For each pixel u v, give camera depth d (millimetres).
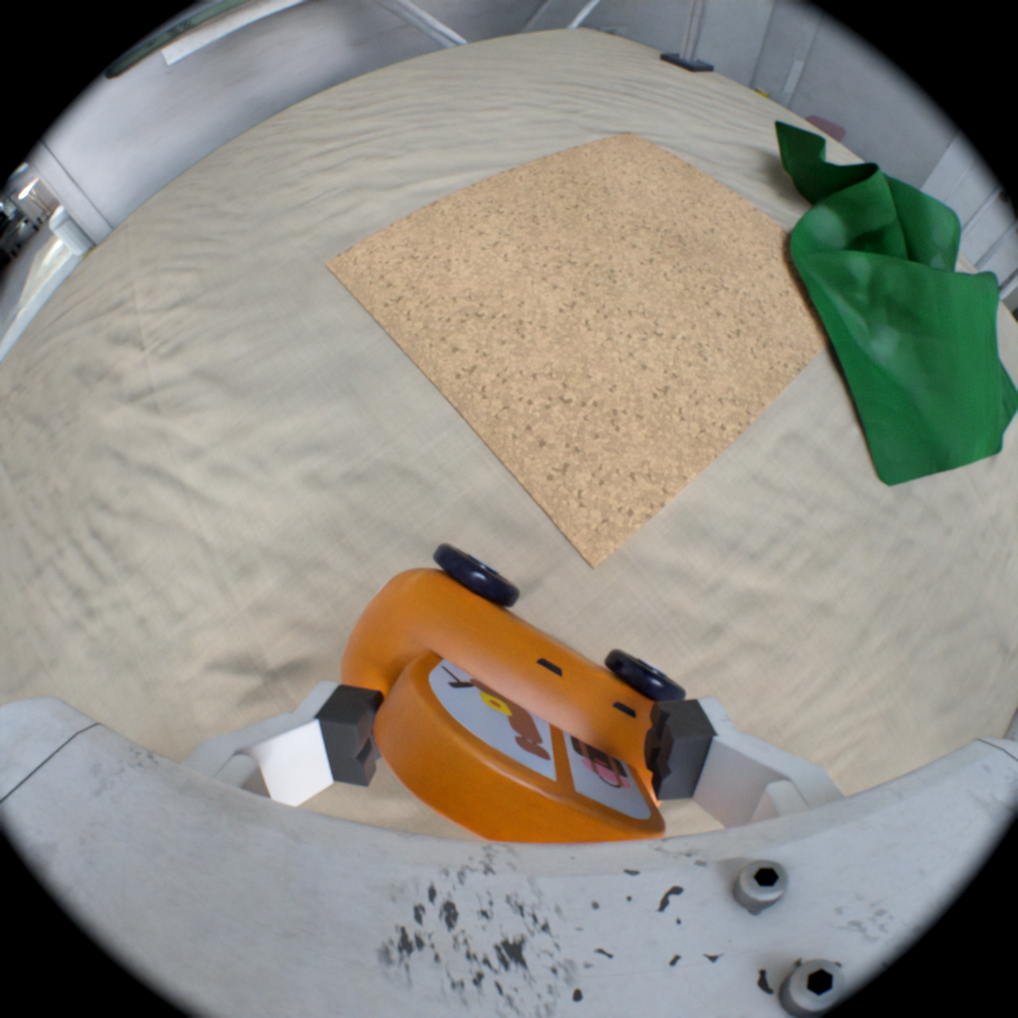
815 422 196
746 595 175
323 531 191
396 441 201
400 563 186
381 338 217
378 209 251
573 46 366
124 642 179
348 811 157
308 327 223
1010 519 172
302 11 430
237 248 253
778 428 196
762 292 216
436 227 237
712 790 69
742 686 165
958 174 482
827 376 203
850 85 906
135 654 177
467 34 708
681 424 194
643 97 303
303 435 205
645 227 232
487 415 199
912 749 144
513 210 238
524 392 201
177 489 201
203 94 488
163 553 192
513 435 196
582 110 289
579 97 300
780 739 157
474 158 264
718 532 184
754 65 1153
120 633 181
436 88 318
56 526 201
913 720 149
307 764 73
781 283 219
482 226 235
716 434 193
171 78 393
